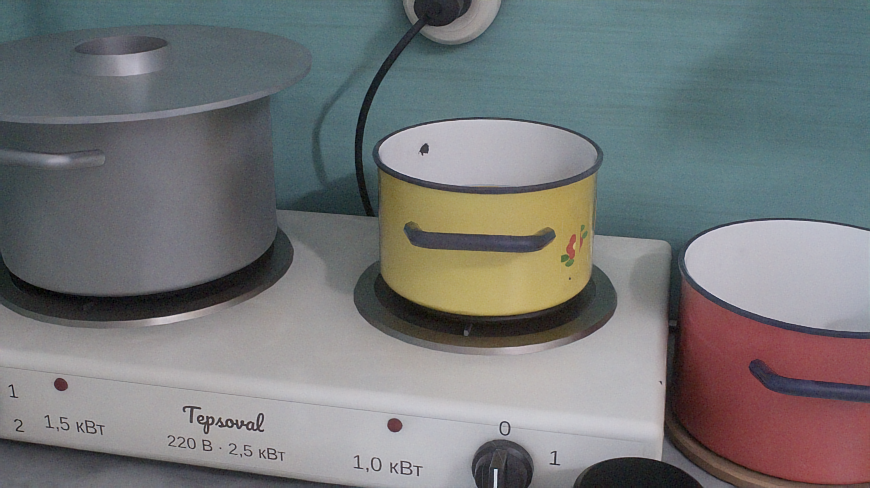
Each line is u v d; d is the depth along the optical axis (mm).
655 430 581
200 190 682
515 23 815
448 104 850
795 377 622
